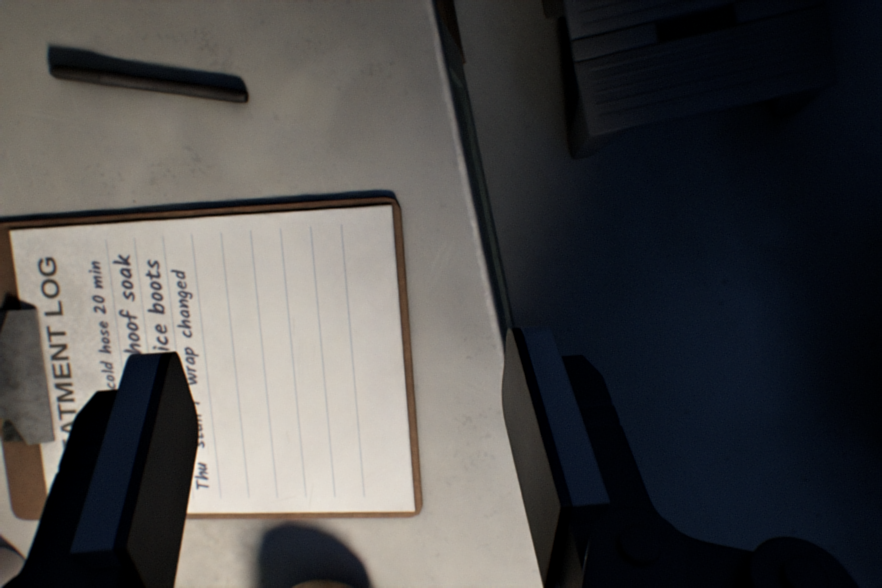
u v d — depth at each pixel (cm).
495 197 138.2
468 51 135.2
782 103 116.4
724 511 140.8
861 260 131.4
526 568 51.9
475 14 134.1
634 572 8.8
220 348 51.9
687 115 109.4
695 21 129.5
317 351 51.0
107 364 53.2
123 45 50.4
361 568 53.5
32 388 53.7
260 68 49.4
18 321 52.9
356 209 49.3
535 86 134.5
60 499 10.0
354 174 49.6
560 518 9.7
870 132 128.3
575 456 10.2
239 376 52.0
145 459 10.0
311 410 51.7
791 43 106.0
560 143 135.3
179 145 50.9
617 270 137.2
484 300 49.6
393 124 48.8
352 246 49.7
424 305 50.2
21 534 56.8
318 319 50.7
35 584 8.4
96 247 52.1
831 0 126.2
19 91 51.9
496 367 50.2
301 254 50.2
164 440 10.9
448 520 52.1
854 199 130.1
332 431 51.7
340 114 49.2
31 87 51.7
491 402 50.5
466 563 52.4
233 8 49.1
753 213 132.7
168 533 10.8
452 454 51.4
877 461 135.8
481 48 134.8
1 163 52.8
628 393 140.1
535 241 138.4
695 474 140.5
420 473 51.8
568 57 133.1
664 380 138.8
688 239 134.7
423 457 51.7
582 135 117.9
